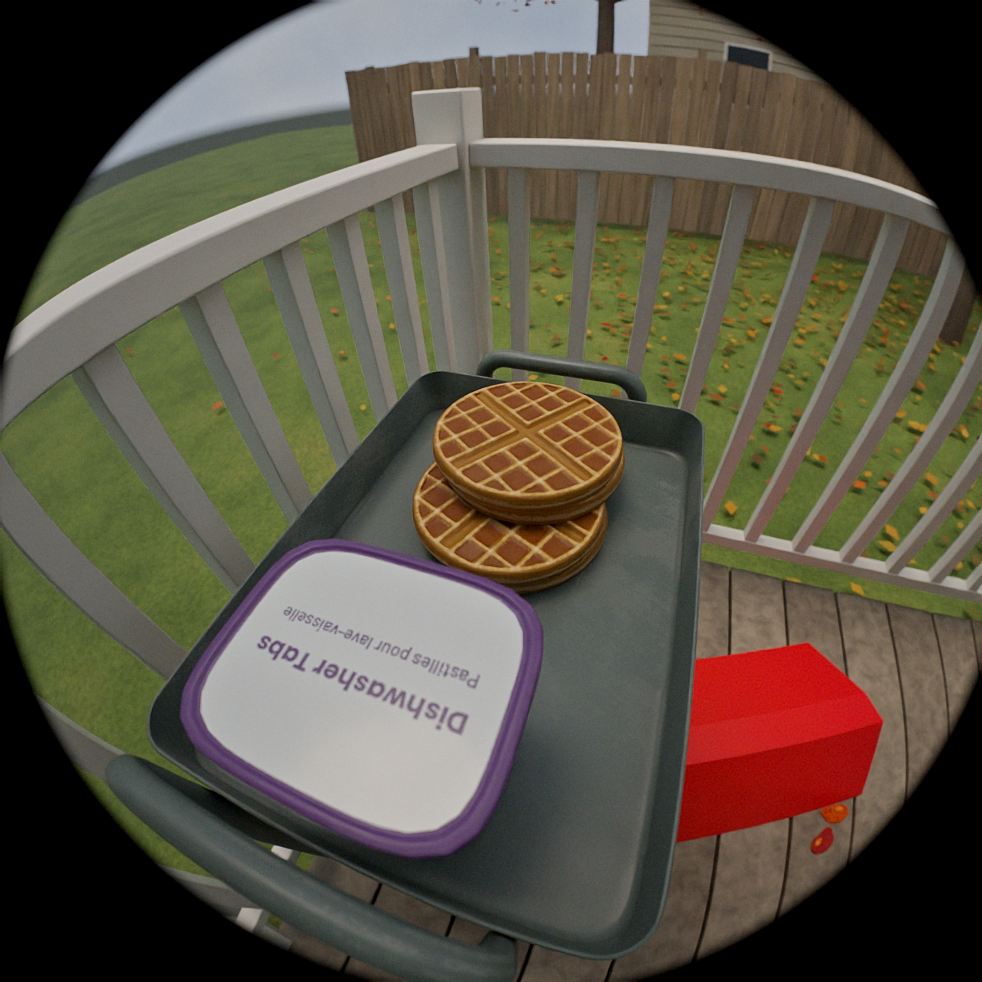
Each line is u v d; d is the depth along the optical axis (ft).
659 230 2.307
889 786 2.508
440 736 0.557
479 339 3.068
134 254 1.050
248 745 0.545
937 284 1.970
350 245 1.744
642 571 1.258
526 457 1.257
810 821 2.462
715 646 3.395
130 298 0.946
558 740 0.952
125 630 1.145
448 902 0.669
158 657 1.267
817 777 2.445
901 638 3.298
